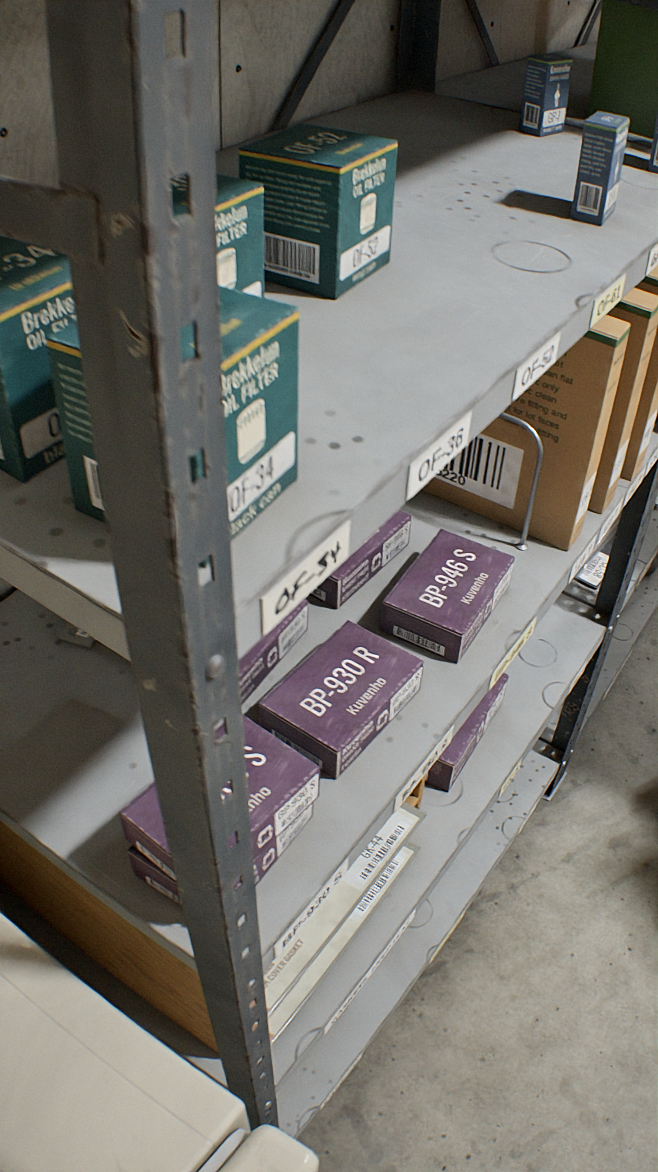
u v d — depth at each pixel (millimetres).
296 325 415
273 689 789
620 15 956
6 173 712
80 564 424
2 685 828
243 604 409
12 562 440
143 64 227
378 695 788
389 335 597
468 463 1006
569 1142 1230
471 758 1228
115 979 972
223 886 519
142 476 327
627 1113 1263
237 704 438
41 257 453
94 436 332
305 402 533
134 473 329
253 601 415
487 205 795
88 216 266
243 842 516
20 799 737
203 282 291
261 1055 769
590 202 764
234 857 514
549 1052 1350
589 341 839
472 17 1195
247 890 555
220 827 480
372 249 651
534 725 1273
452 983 1446
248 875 545
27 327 424
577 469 929
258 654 818
